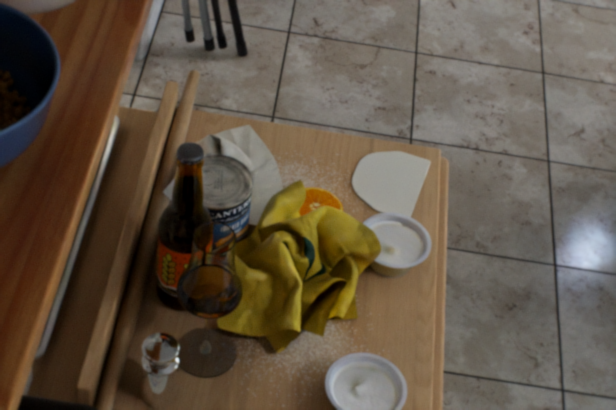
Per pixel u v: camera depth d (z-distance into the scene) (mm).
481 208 2581
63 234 720
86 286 1354
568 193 2649
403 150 1556
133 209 1363
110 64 837
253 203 1448
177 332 1302
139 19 877
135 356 1273
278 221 1371
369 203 1475
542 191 2643
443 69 2906
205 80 2765
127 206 1449
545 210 2601
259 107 2722
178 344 1190
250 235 1416
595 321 2393
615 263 2514
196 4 2965
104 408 1199
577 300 2427
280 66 2835
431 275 1408
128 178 1483
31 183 747
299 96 2767
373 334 1334
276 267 1288
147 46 2798
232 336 1308
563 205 2619
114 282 1284
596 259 2515
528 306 2398
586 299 2432
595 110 2867
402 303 1372
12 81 774
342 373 1252
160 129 1462
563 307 2408
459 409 2199
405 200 1487
